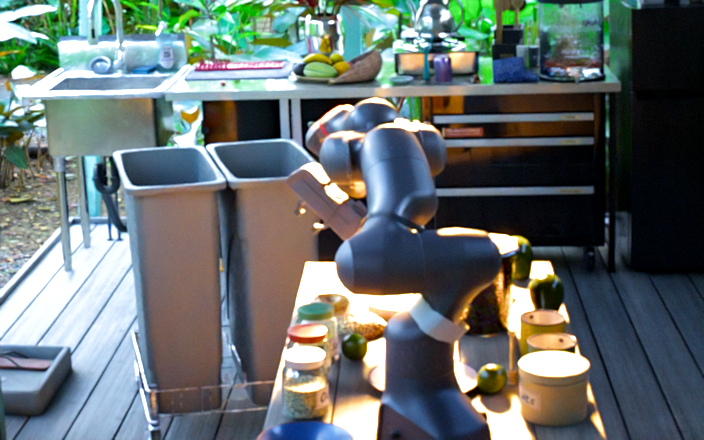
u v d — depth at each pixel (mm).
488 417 2172
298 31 8028
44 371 4342
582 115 4956
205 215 3672
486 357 2439
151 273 3691
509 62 5197
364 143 2248
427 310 2043
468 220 5130
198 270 3695
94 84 5784
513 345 2299
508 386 2295
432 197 2130
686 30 4805
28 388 4206
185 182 4128
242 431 3867
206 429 3896
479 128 5066
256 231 3690
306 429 2073
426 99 5093
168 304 3706
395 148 2189
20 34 7444
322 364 2212
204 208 3668
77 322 4909
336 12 5480
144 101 5332
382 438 2087
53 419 4031
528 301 2728
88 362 4498
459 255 2016
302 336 2314
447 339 2039
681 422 3685
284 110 5189
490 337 2539
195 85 5326
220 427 3905
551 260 5286
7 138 7640
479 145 5053
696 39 4803
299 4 5504
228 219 3856
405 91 5023
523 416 2155
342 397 2302
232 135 5279
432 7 5304
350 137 2323
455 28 5286
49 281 5441
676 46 4821
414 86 5023
